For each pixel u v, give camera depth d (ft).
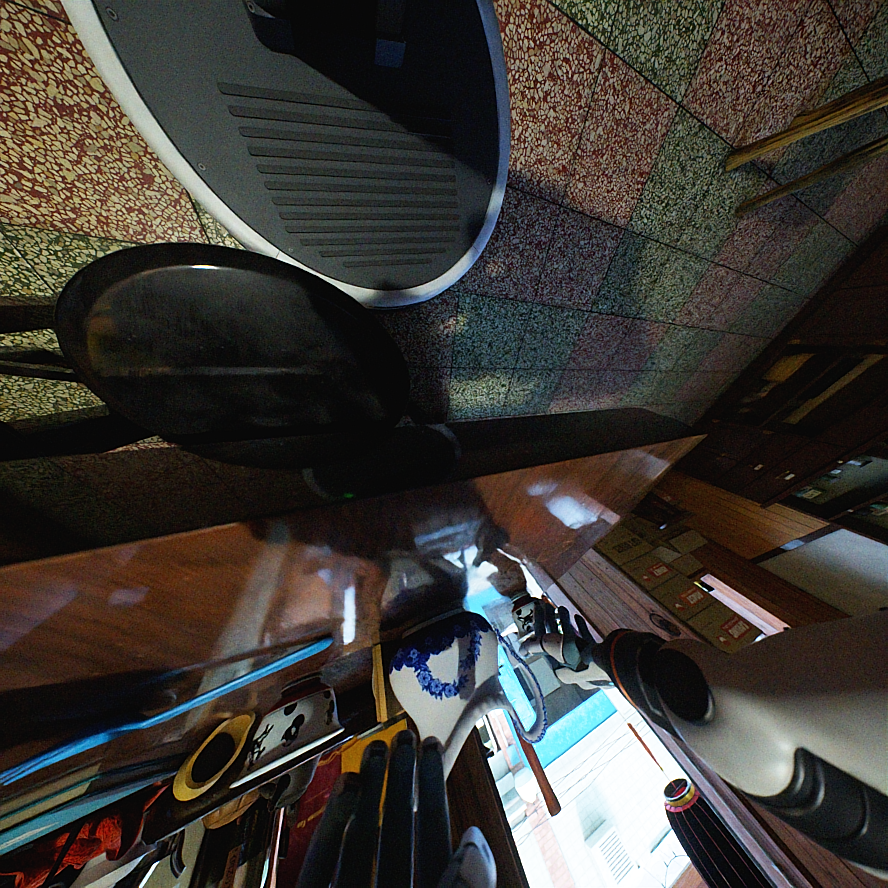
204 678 0.469
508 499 0.432
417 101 0.985
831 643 0.314
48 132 1.122
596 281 2.659
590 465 0.464
